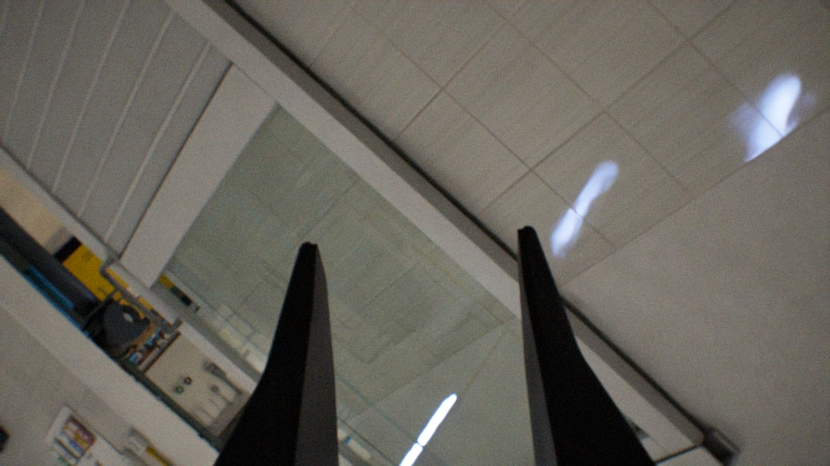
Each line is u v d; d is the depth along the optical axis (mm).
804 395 1711
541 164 1675
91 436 3766
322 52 1756
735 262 1598
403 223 1957
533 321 160
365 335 2285
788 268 1547
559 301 162
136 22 1893
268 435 150
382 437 2486
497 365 2045
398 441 2540
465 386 2153
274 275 2241
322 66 1780
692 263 1649
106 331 3668
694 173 1523
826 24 1237
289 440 149
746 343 1704
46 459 4407
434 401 2328
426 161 1810
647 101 1480
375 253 2064
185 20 1817
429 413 2375
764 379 1738
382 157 1790
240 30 1755
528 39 1517
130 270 2551
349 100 1804
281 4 1726
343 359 2403
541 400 157
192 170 2104
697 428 1922
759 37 1307
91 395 3478
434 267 1999
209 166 2063
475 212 1834
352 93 1788
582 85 1523
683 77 1418
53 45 2089
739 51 1339
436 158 1792
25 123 2373
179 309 2581
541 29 1491
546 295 163
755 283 1605
